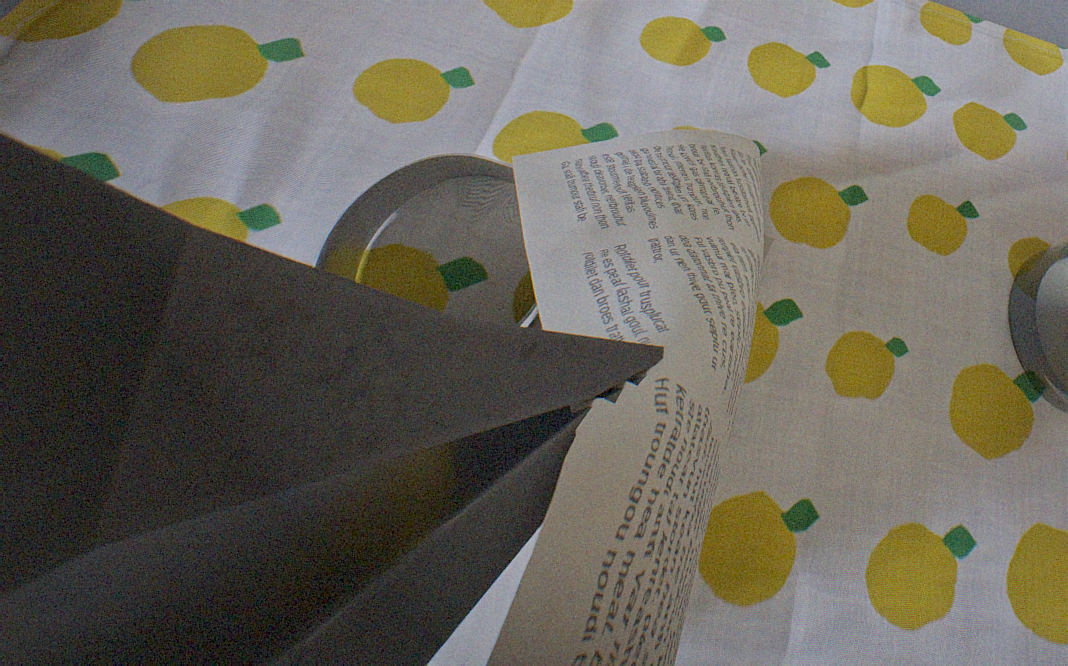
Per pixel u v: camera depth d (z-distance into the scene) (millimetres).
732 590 154
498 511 52
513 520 54
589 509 60
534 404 58
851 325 197
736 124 220
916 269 215
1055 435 202
